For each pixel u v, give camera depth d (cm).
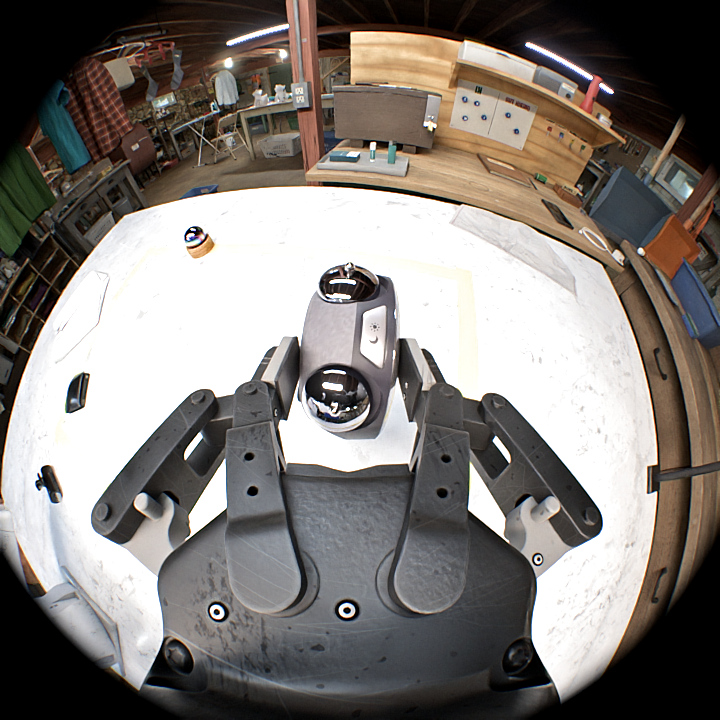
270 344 31.6
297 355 11.1
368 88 44.6
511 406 6.8
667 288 34.1
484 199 50.9
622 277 52.6
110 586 11.7
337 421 10.5
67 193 91.0
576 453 23.7
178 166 307.1
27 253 33.8
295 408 27.7
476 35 101.1
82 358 30.2
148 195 247.0
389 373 10.4
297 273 37.6
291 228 43.7
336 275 11.5
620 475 20.6
